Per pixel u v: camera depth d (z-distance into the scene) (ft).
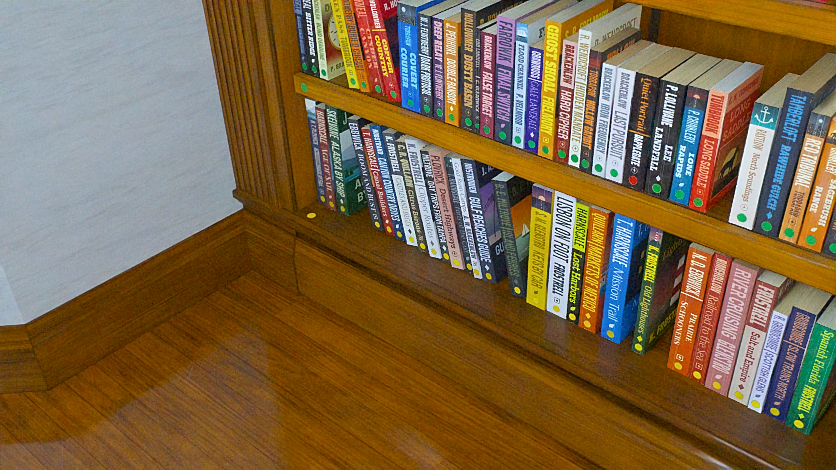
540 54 3.860
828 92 3.259
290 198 5.469
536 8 3.969
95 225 5.072
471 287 4.808
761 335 3.746
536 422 4.706
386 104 4.668
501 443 4.706
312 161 5.484
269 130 5.265
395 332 5.257
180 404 5.038
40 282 4.926
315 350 5.402
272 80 5.007
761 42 3.892
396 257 5.078
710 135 3.463
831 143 3.152
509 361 4.651
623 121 3.718
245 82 5.174
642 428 4.193
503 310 4.626
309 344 5.452
